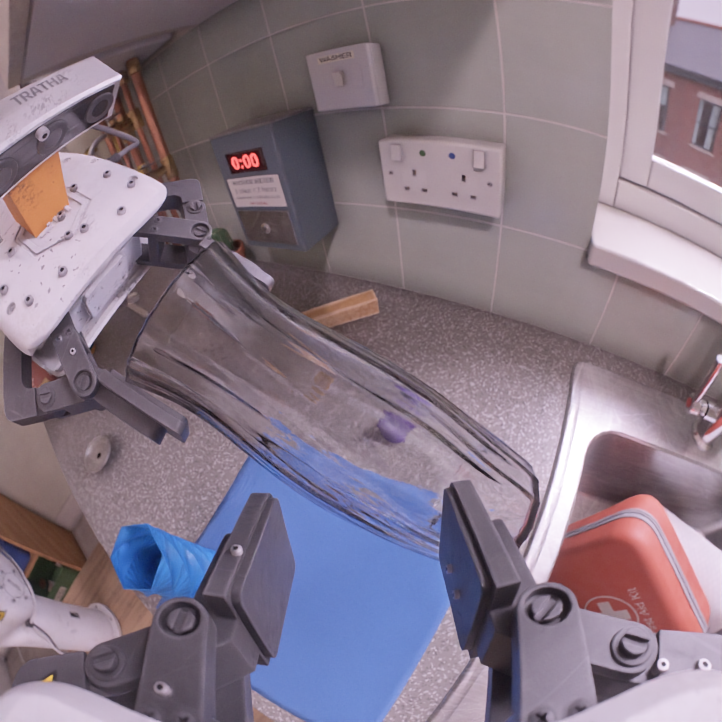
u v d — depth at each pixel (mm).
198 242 135
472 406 387
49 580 914
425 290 522
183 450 410
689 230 275
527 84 209
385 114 322
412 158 323
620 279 311
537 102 220
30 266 79
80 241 92
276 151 341
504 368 413
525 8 135
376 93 277
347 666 220
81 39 125
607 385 360
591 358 395
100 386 101
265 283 139
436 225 419
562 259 348
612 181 322
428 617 244
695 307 236
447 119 292
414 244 464
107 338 638
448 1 164
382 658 223
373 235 490
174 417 106
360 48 232
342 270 588
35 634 182
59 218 87
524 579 52
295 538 318
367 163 393
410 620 246
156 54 327
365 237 501
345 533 315
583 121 206
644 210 316
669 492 308
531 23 147
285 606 73
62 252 87
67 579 908
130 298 688
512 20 154
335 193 460
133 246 127
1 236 71
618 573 208
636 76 179
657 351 333
